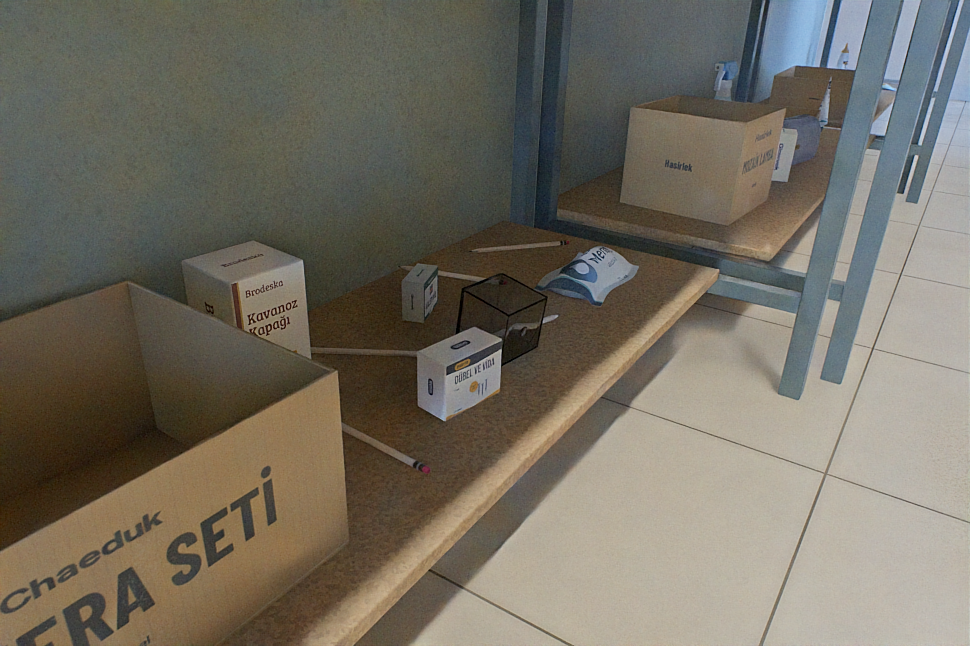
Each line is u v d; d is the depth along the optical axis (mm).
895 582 864
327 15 953
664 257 1268
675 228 1414
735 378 1294
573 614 809
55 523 391
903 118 1087
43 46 677
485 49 1272
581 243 1322
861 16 4534
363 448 743
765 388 1265
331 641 530
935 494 1015
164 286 855
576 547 904
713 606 824
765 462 1072
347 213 1087
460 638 776
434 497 677
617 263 1167
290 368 575
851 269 1203
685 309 1102
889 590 853
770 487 1020
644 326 1017
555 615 807
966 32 2119
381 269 1191
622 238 1422
